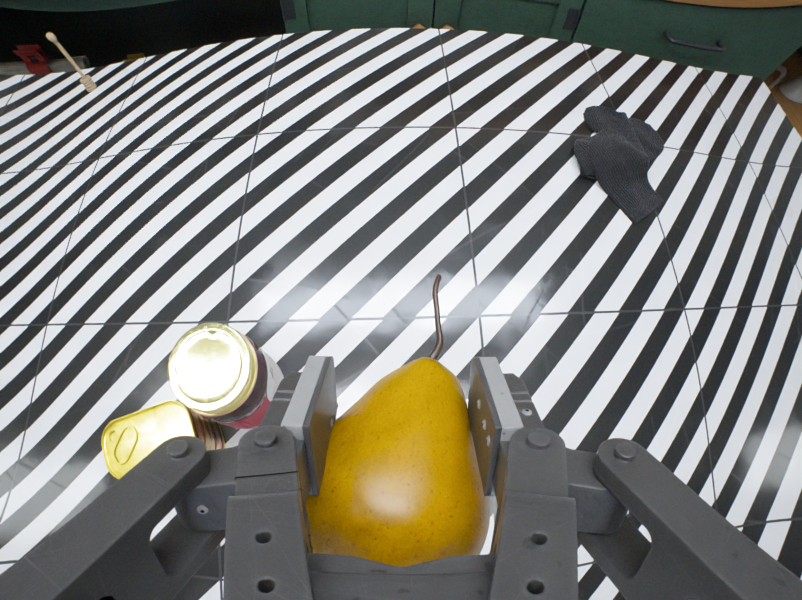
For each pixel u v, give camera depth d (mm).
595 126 582
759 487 397
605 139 551
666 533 60
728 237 529
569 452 88
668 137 597
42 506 370
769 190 573
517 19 809
